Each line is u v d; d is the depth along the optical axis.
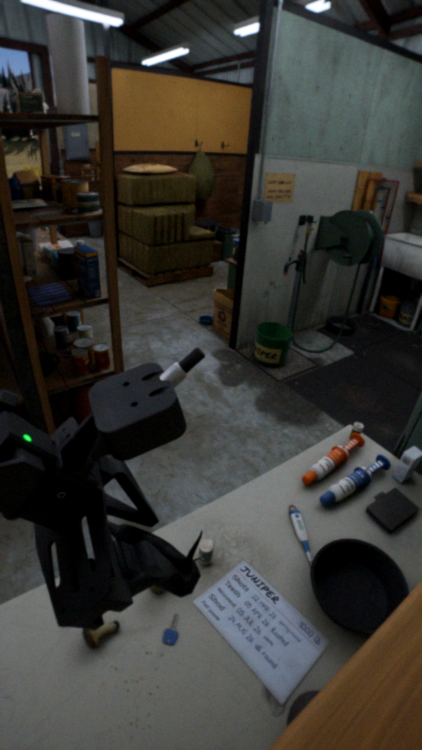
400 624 0.117
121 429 0.190
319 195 2.835
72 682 0.485
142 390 0.210
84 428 0.207
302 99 2.312
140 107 4.025
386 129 2.905
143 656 0.521
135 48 5.309
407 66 2.689
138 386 0.213
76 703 0.466
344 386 2.751
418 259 3.348
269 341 2.791
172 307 3.831
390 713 0.097
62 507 0.217
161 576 0.247
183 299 4.023
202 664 0.516
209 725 0.454
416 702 0.099
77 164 5.693
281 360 2.908
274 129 2.315
